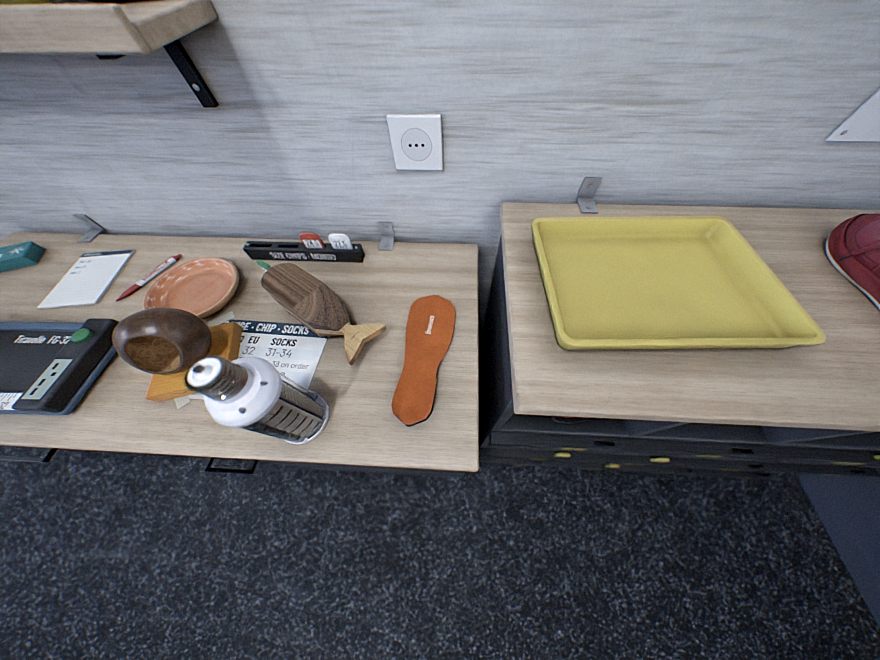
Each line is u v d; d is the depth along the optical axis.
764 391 0.315
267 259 0.580
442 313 0.499
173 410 0.415
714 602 0.932
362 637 0.898
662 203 0.517
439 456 0.377
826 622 0.904
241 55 0.364
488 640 0.891
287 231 0.623
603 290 0.392
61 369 0.408
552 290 0.354
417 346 0.460
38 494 1.123
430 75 0.372
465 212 0.556
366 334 0.441
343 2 0.319
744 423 0.311
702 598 0.938
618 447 0.589
